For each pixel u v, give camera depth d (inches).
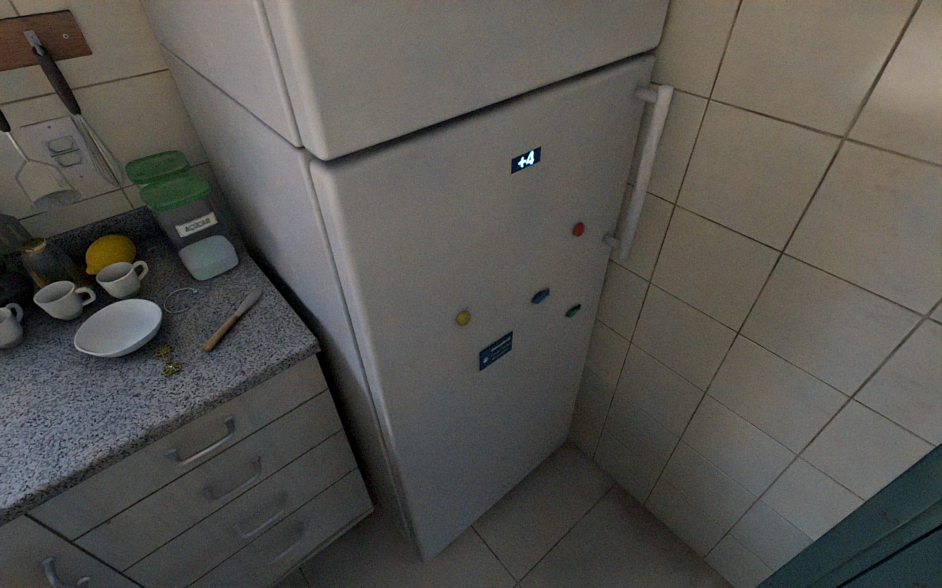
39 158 34.30
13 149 33.15
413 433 34.62
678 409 44.97
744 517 44.69
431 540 48.53
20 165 33.83
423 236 24.60
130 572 33.62
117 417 27.90
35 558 28.03
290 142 20.71
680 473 49.10
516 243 30.55
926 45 21.52
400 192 22.07
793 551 41.85
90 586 31.89
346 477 45.69
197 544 36.71
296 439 37.92
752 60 27.12
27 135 33.02
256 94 21.23
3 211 34.53
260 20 17.06
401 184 21.86
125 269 35.72
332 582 51.88
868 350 29.38
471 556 53.56
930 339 26.58
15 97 31.88
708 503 47.81
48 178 35.23
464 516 51.31
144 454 29.24
